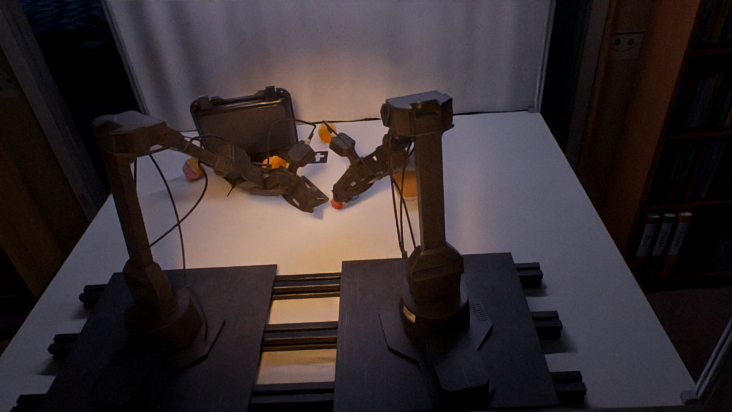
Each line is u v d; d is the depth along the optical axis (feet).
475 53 5.533
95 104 13.329
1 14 5.818
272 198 4.843
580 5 5.912
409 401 2.918
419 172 2.733
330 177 5.061
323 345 3.399
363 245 4.231
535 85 5.744
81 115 12.857
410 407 2.888
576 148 6.825
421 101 2.646
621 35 5.976
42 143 6.854
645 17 5.855
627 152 6.462
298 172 5.170
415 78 5.697
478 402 2.853
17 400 3.116
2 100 6.486
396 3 5.212
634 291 3.652
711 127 5.792
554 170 4.904
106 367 3.024
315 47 5.476
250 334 3.376
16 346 3.624
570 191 4.626
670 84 5.404
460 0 5.191
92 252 4.388
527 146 5.276
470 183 4.825
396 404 2.909
